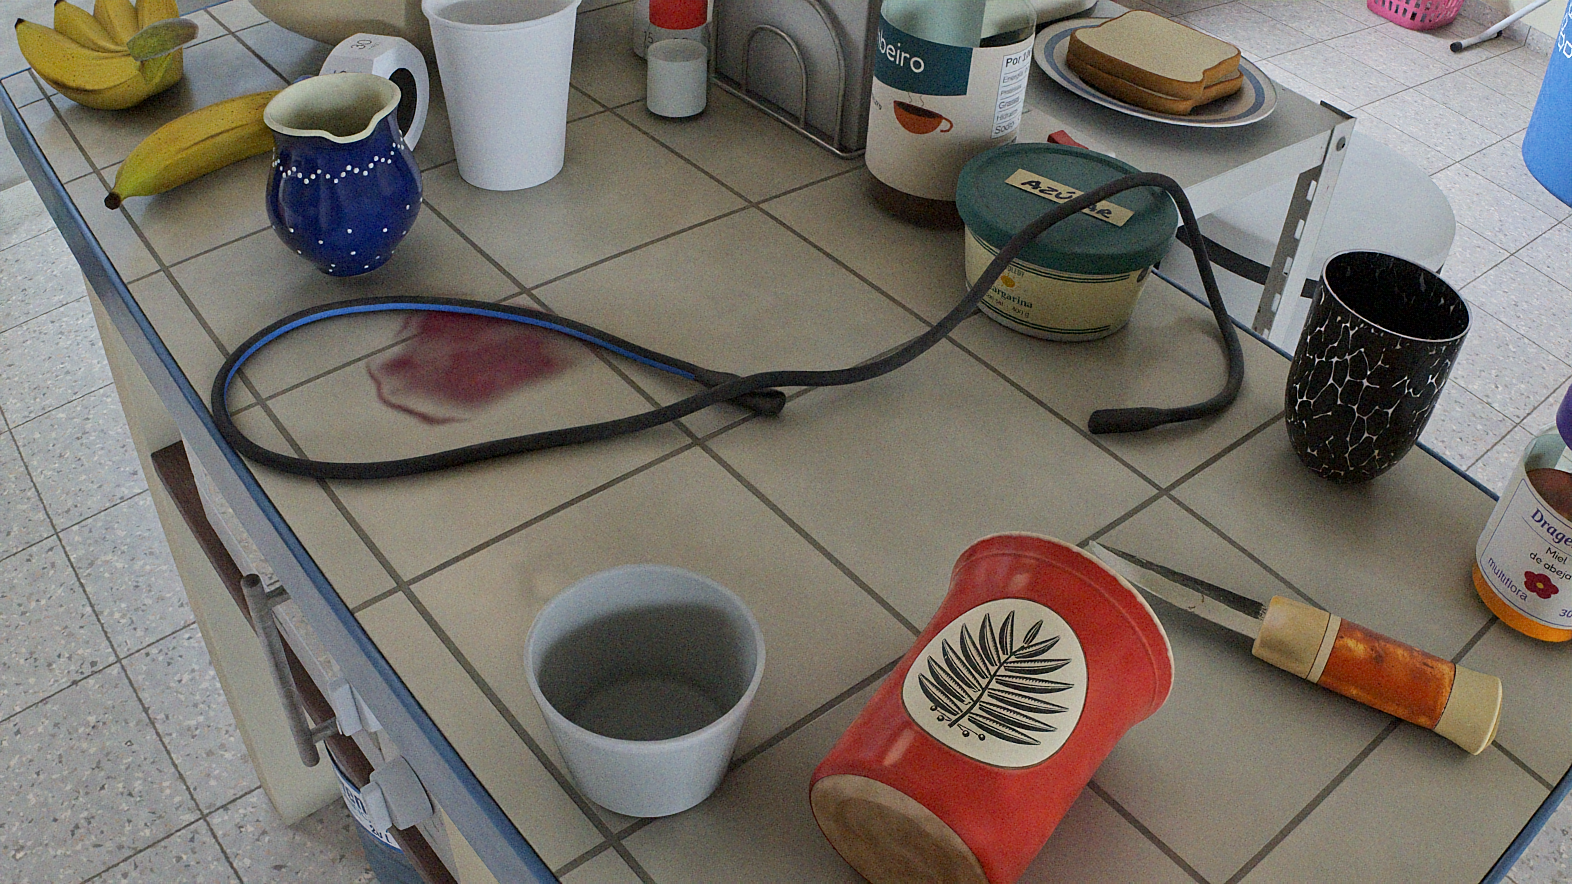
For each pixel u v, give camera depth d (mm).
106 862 1412
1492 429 2220
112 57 778
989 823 397
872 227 749
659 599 478
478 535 554
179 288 667
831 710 505
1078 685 427
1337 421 583
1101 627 437
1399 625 560
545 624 452
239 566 960
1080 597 439
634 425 601
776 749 490
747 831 464
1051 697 420
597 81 860
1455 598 574
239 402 604
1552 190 2930
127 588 1712
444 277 686
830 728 499
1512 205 2867
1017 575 448
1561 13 3563
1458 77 3409
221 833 1461
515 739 483
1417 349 544
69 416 1953
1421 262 1255
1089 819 478
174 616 1685
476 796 463
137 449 1120
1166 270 1352
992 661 423
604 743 416
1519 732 520
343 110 663
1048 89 958
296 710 767
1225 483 616
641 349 639
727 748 446
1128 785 490
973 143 711
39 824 1434
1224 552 583
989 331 686
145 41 731
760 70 837
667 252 715
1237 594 545
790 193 769
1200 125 898
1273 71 3239
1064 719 421
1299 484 621
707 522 570
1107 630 438
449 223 723
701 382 627
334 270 672
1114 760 498
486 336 650
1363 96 3201
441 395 616
